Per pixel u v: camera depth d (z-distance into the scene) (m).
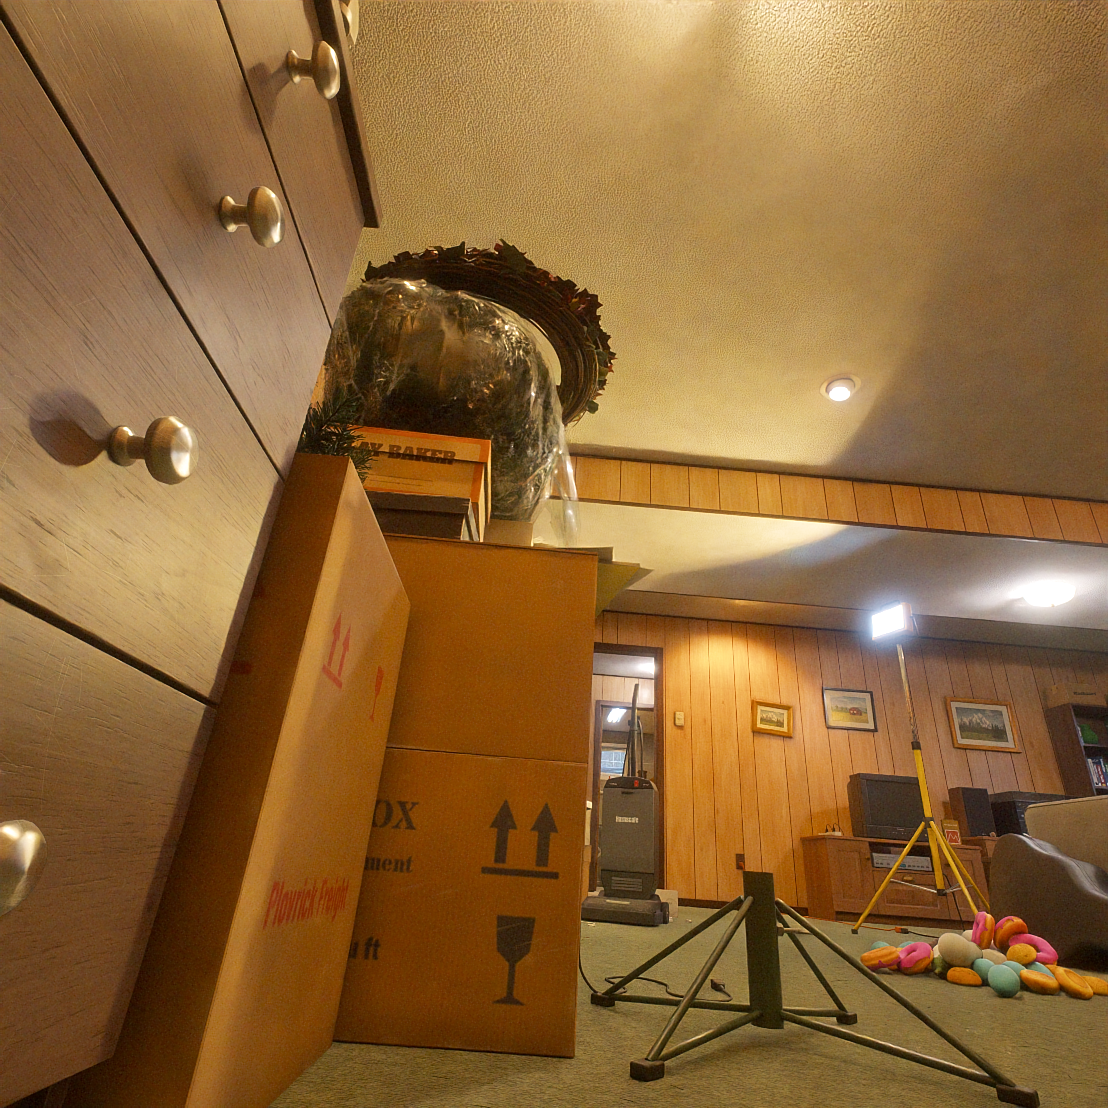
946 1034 0.714
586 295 1.367
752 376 3.149
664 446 3.708
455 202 2.428
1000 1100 0.663
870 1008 1.147
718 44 1.912
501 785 0.815
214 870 0.425
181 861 0.426
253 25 0.413
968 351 2.911
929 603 4.656
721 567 4.360
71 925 0.315
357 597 0.631
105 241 0.298
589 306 1.391
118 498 0.322
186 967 0.401
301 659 0.496
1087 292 2.591
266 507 0.492
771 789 5.439
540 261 2.637
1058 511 3.845
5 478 0.255
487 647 0.898
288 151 0.478
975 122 2.055
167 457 0.310
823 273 2.596
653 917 2.642
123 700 0.340
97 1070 0.377
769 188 2.296
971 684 5.944
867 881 4.657
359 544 0.623
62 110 0.268
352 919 0.718
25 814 0.280
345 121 0.584
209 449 0.404
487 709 0.861
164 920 0.411
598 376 1.462
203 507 0.402
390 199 2.435
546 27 1.903
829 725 5.684
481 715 0.857
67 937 0.313
